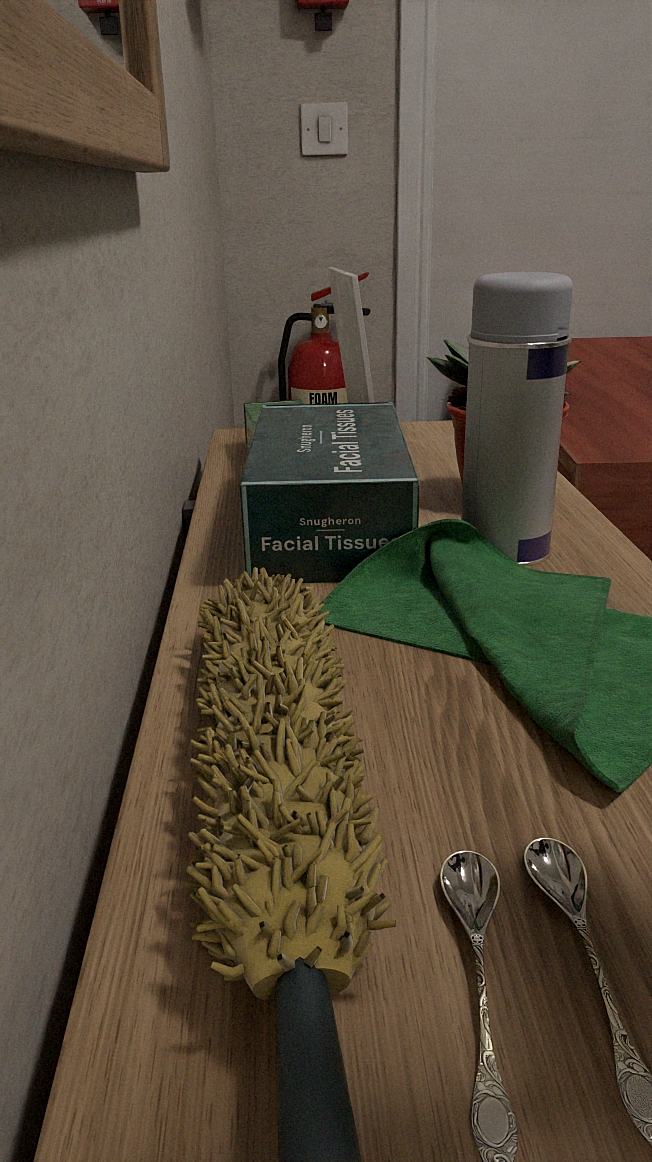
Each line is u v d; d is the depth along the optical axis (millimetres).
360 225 1653
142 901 328
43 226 365
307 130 1574
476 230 1738
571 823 362
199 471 1003
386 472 581
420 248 1663
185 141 1005
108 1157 240
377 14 1513
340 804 328
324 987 255
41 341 355
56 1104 255
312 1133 210
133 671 529
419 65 1534
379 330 1736
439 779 391
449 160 1683
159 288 724
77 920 372
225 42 1519
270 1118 249
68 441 392
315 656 434
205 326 1175
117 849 354
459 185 1702
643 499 995
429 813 370
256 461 613
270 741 358
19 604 311
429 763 402
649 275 1791
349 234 1659
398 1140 243
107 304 497
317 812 310
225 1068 264
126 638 511
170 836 361
